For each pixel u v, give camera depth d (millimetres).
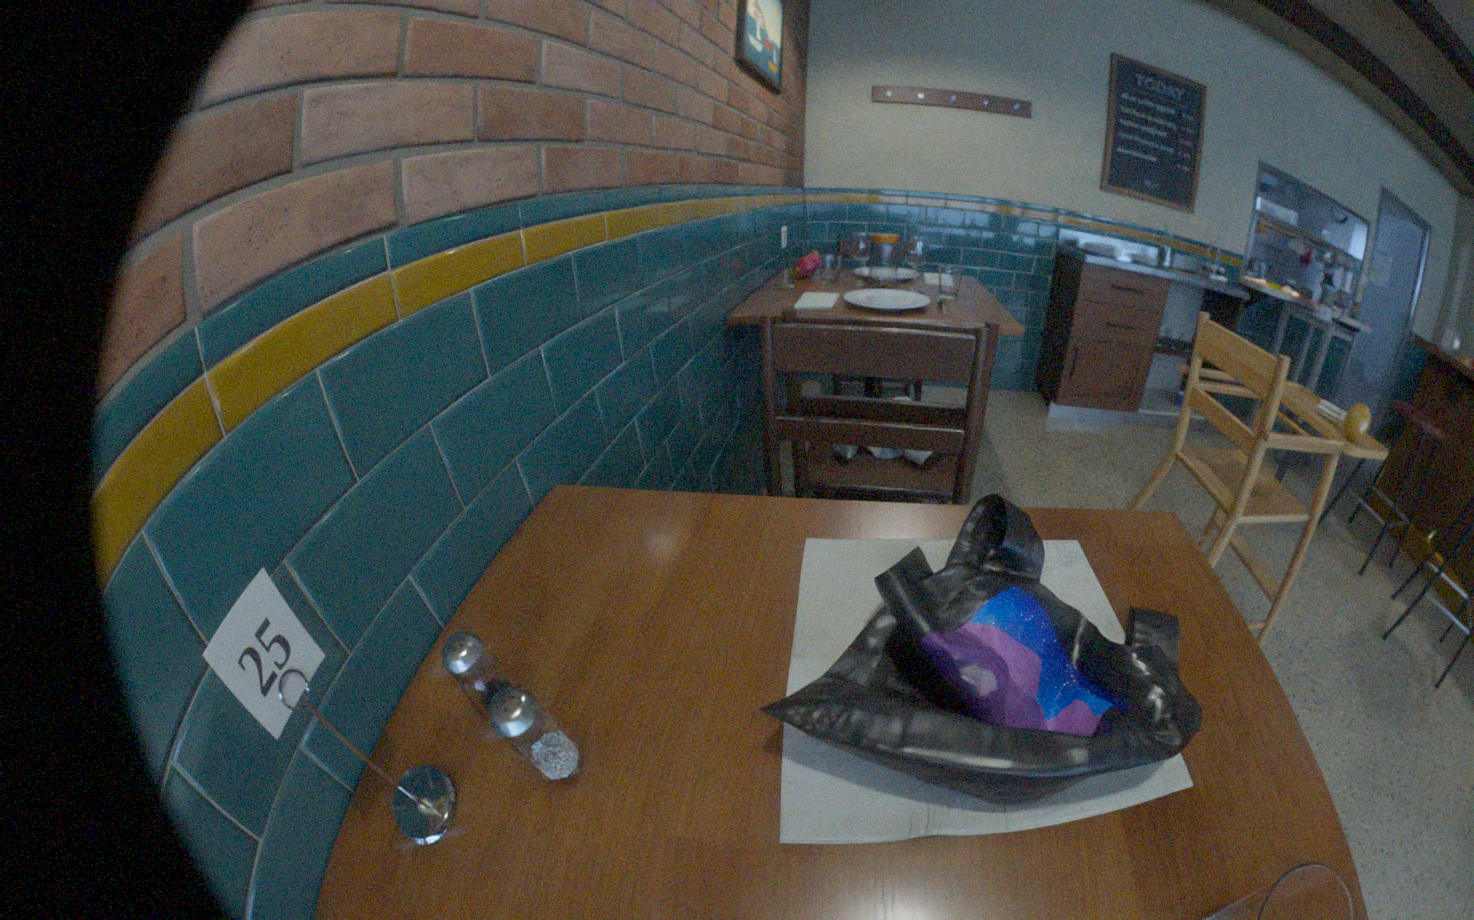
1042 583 433
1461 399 1099
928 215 2235
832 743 240
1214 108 1703
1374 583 1356
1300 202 3635
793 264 2104
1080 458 2139
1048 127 1927
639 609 383
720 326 1184
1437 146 1078
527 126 353
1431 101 717
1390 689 908
